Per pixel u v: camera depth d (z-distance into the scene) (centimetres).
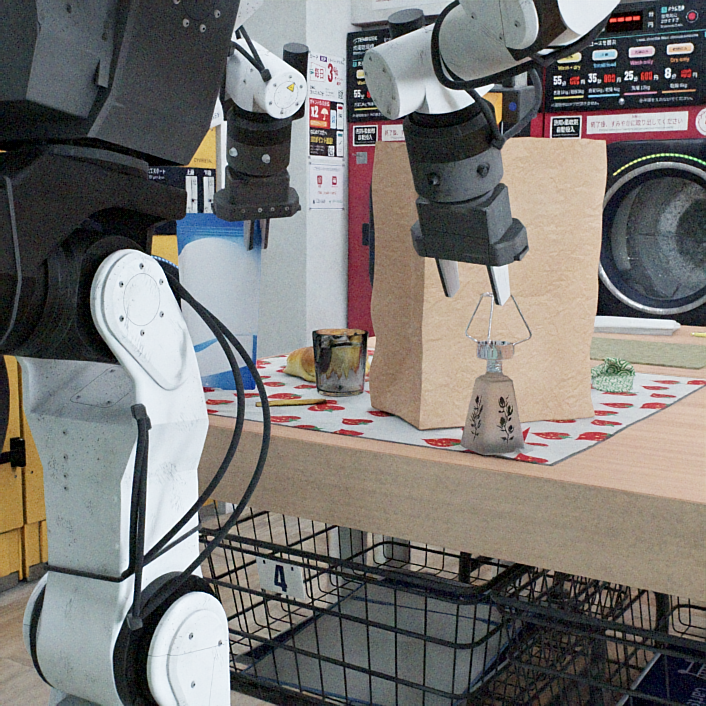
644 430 129.2
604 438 124.2
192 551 105.4
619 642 105.4
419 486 114.6
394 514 116.8
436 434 126.0
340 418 135.2
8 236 81.2
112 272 88.6
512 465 111.3
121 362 92.1
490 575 301.9
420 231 105.8
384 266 136.3
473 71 84.3
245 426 130.5
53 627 100.9
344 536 199.0
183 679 98.2
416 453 116.6
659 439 124.2
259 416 136.3
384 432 126.9
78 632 99.2
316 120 431.8
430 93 91.8
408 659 148.8
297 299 438.6
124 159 92.4
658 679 144.9
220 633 102.6
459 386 128.8
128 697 96.8
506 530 109.2
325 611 127.5
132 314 90.5
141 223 100.0
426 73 90.8
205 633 100.6
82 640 98.8
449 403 128.4
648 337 222.7
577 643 151.4
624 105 381.6
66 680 101.2
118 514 96.4
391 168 133.6
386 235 135.5
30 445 288.4
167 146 93.1
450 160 95.5
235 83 135.9
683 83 369.1
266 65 131.9
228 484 130.1
